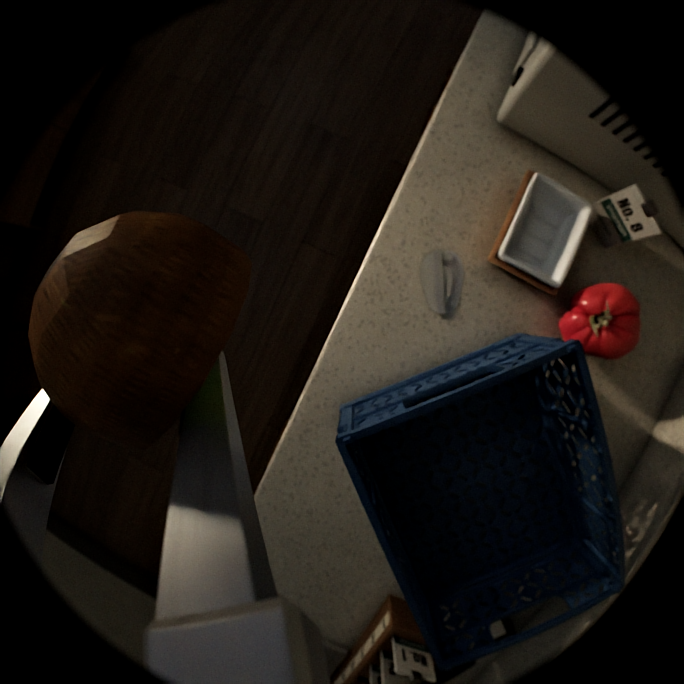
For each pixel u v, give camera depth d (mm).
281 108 1242
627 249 395
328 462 446
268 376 1360
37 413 66
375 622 455
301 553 463
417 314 419
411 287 416
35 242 1350
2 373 1432
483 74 381
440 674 453
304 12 1187
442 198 402
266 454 1397
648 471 396
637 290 400
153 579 1492
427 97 1210
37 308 53
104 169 1300
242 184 1282
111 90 1258
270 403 1372
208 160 1277
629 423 420
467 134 392
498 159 393
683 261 390
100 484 1460
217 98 1247
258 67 1225
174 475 51
